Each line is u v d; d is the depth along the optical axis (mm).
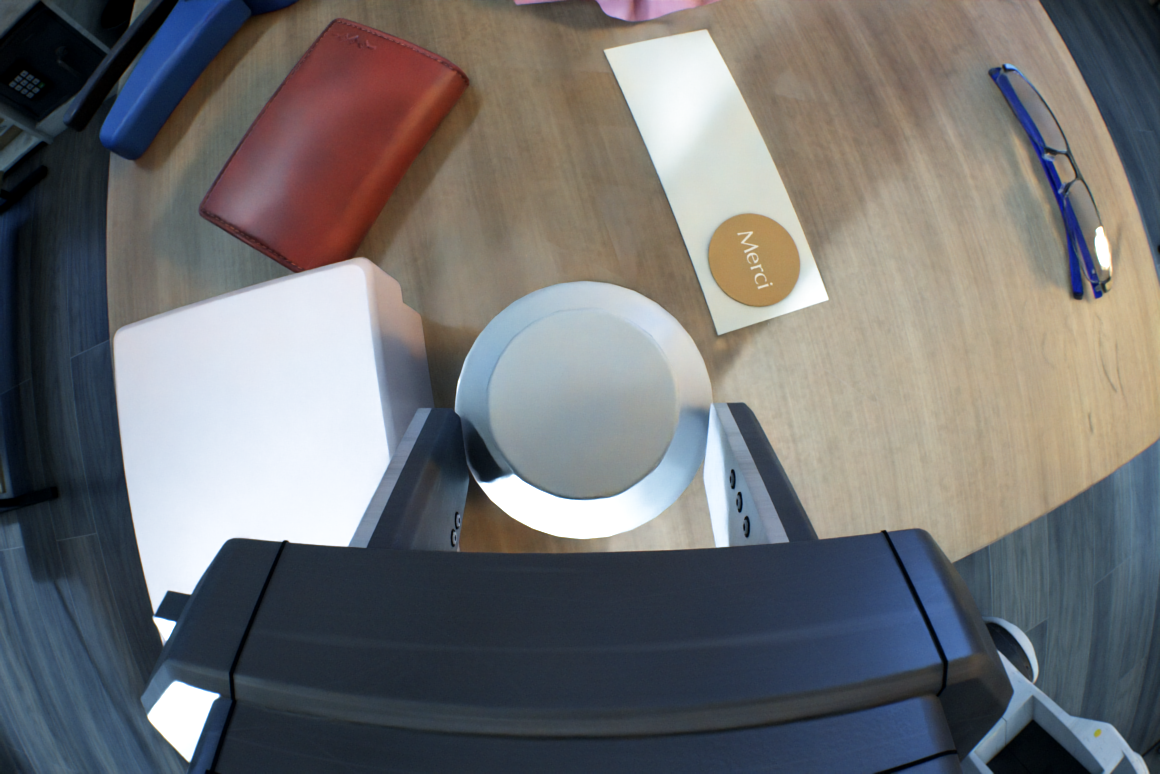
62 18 869
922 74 255
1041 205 247
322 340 183
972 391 244
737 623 61
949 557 240
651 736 52
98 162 1258
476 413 138
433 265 260
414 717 53
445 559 71
